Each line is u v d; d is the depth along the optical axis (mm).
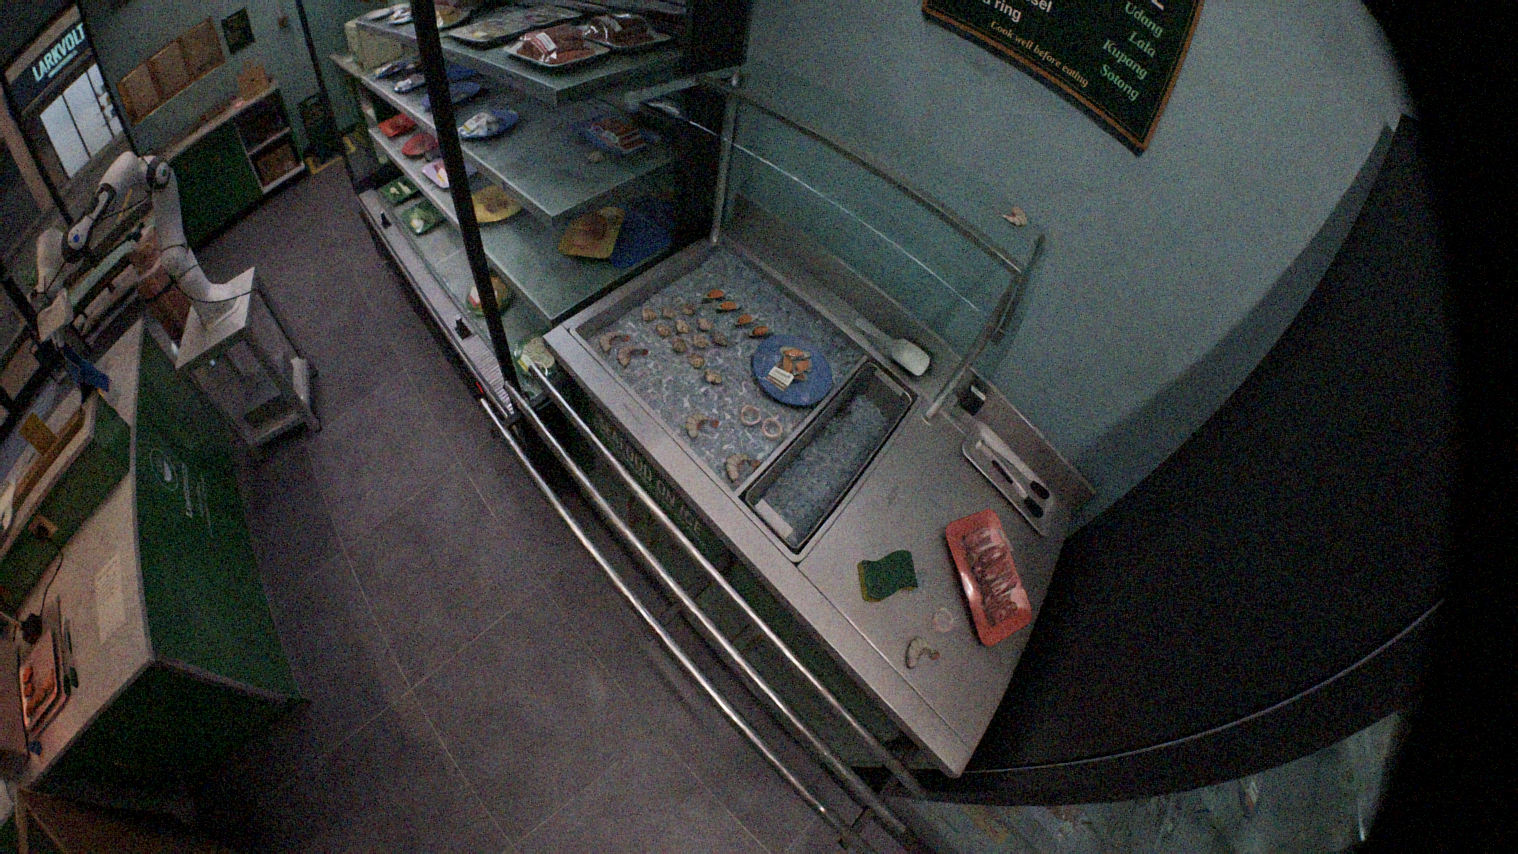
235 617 1114
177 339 1880
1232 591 241
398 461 1842
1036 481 844
